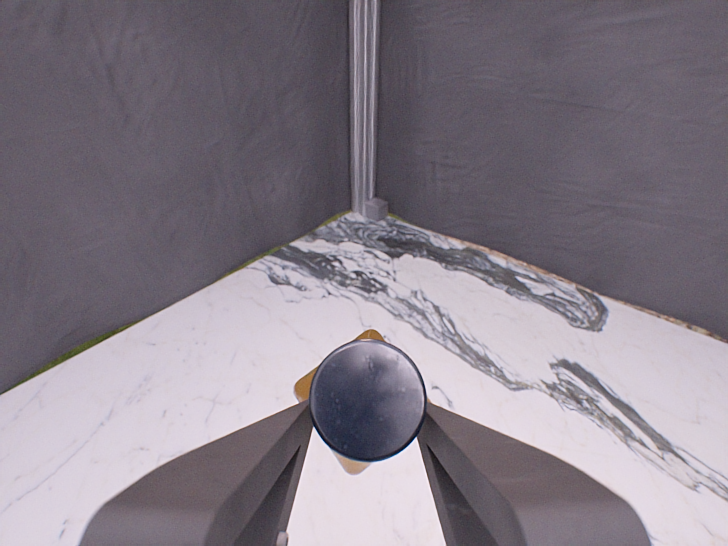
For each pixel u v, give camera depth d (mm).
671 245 613
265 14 617
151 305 648
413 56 731
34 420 496
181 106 568
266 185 746
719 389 543
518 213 750
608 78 566
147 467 450
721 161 535
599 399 528
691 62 508
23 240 496
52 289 542
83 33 457
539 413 510
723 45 485
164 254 631
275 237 812
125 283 605
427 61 719
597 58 564
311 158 797
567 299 696
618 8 527
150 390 534
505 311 669
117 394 528
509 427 494
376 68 778
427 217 872
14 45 422
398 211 926
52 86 456
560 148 649
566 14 567
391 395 110
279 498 107
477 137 734
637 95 555
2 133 443
